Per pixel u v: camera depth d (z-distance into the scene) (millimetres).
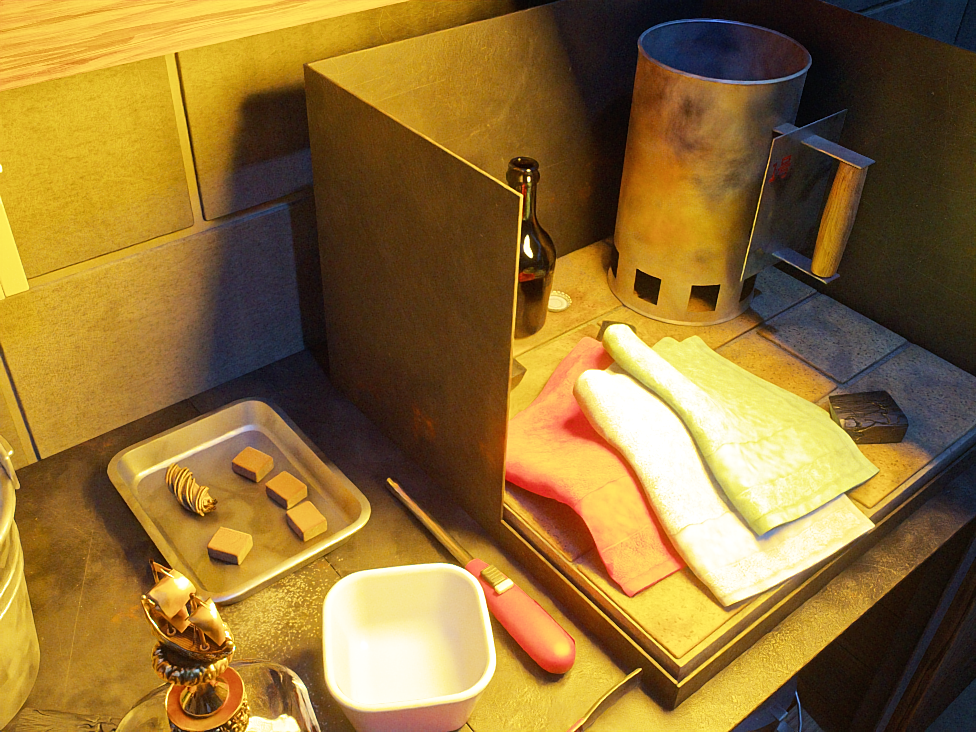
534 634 740
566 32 963
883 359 1001
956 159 916
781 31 1011
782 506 787
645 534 768
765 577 761
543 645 732
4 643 656
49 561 811
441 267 742
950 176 927
